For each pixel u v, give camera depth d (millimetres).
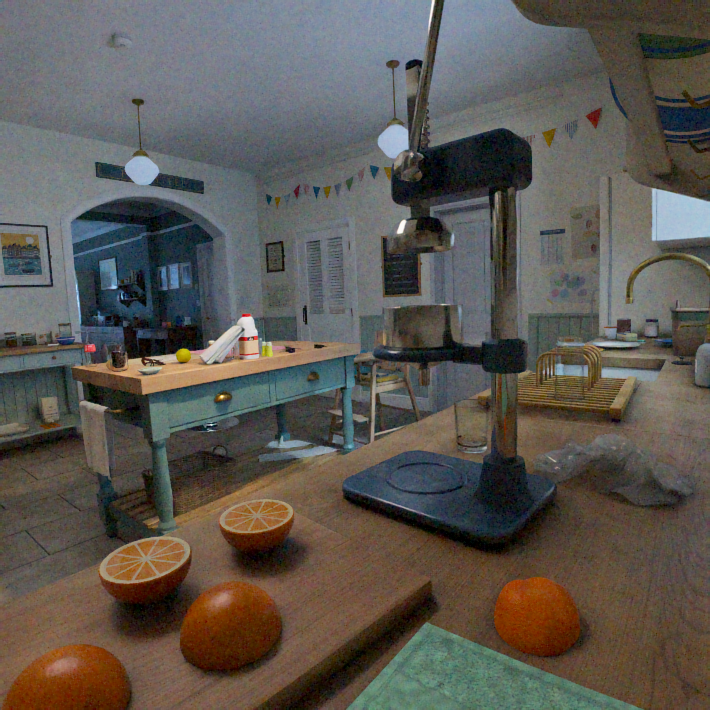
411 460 686
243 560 433
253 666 300
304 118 4165
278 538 429
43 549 2185
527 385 1187
